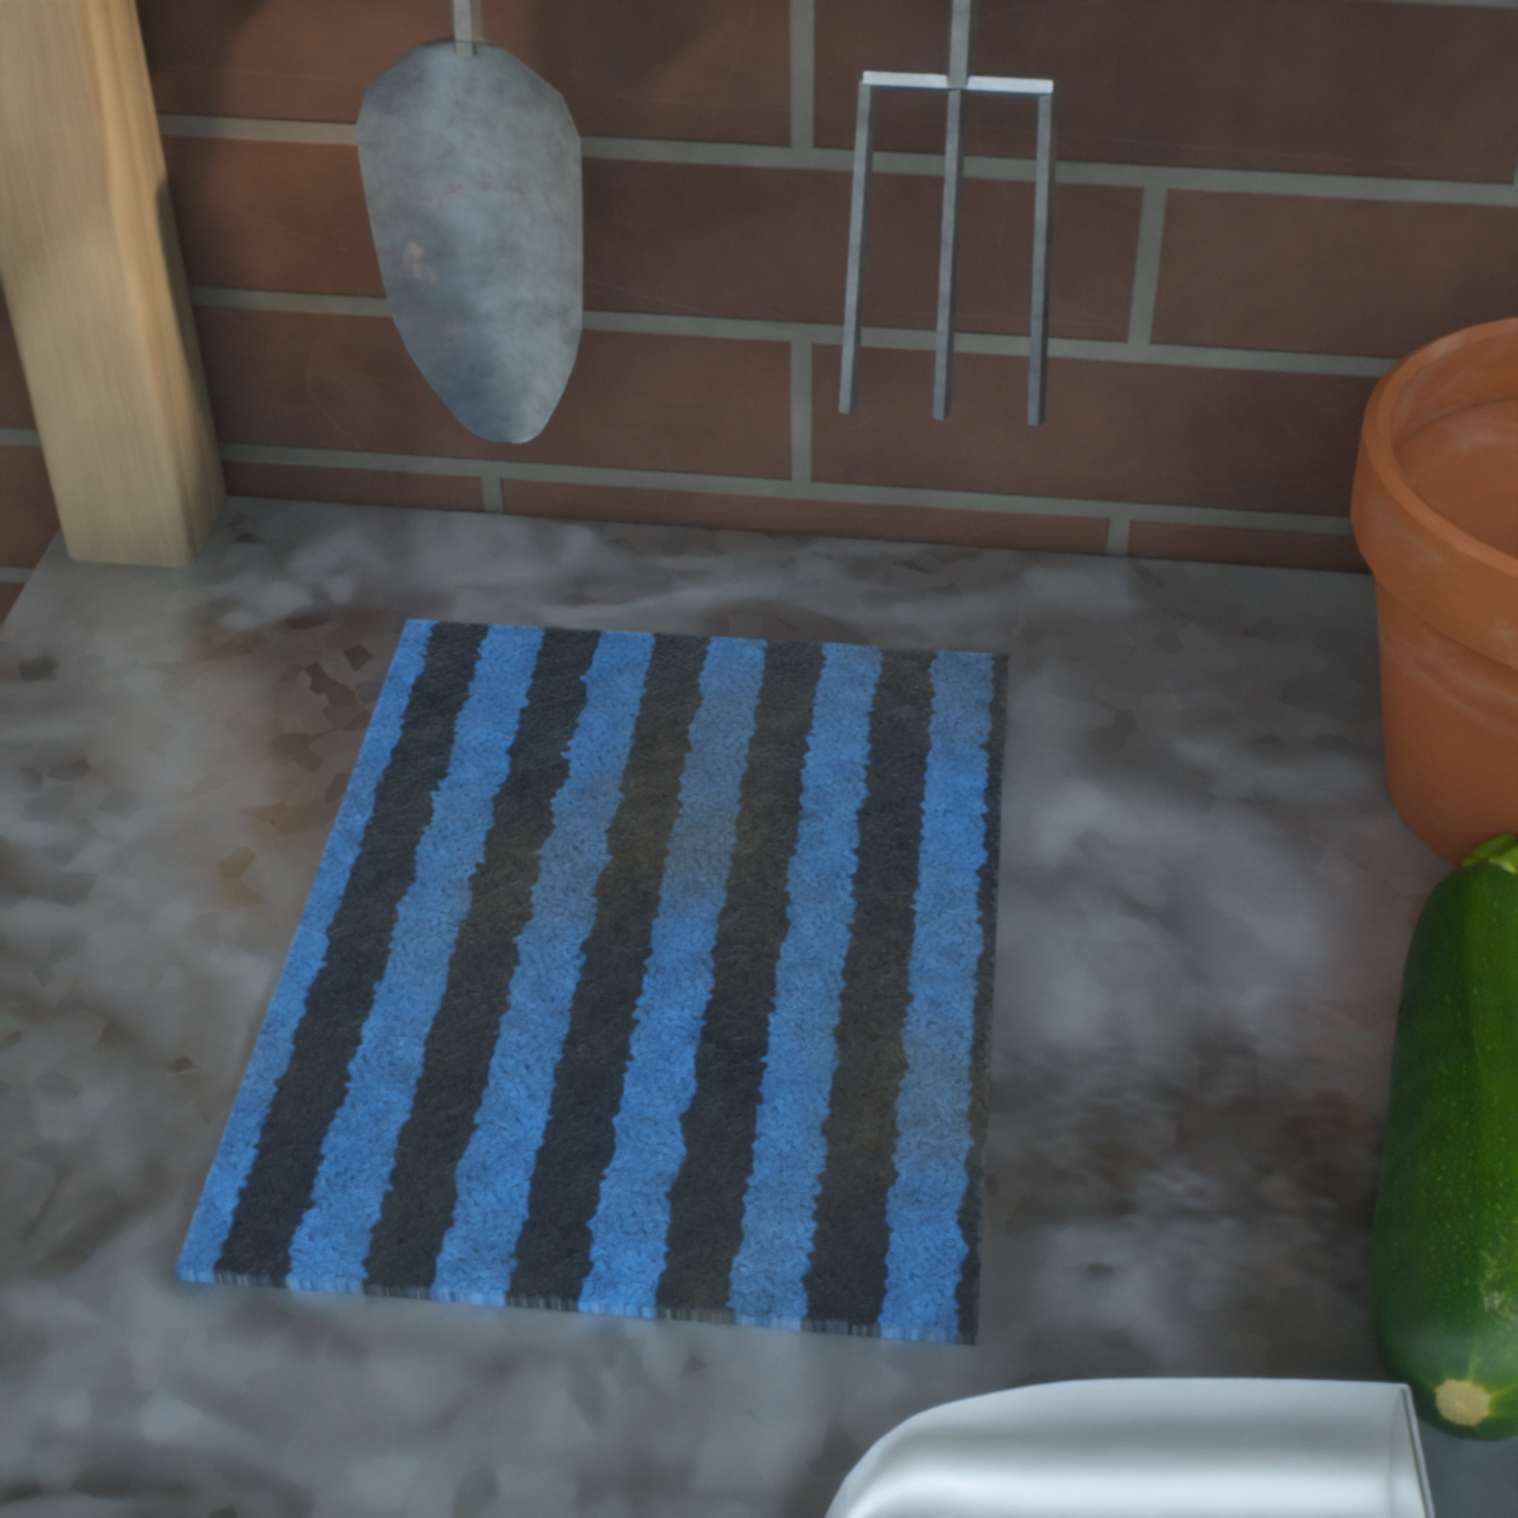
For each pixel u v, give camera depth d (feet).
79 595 2.670
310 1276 1.953
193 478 2.689
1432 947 2.089
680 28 2.384
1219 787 2.415
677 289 2.579
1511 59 2.298
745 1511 1.804
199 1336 1.926
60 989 2.216
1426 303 2.478
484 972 2.209
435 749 2.446
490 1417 1.867
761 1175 2.028
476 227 2.366
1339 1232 1.996
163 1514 1.805
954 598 2.655
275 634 2.614
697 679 2.525
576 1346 1.916
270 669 2.569
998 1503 1.763
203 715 2.512
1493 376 2.312
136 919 2.284
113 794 2.419
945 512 2.725
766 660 2.551
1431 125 2.352
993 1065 2.137
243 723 2.501
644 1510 1.805
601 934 2.242
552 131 2.267
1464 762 2.208
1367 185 2.401
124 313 2.493
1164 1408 1.749
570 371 2.439
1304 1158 2.051
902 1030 2.151
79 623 2.632
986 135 2.418
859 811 2.365
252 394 2.739
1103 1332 1.923
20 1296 1.957
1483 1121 1.876
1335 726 2.485
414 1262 1.962
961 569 2.695
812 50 2.382
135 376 2.543
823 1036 2.146
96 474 2.636
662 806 2.376
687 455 2.719
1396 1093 1.976
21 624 2.631
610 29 2.394
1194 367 2.562
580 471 2.752
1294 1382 1.734
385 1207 2.005
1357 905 2.287
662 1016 2.166
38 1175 2.051
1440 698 2.179
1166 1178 2.040
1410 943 2.135
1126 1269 1.969
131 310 2.490
